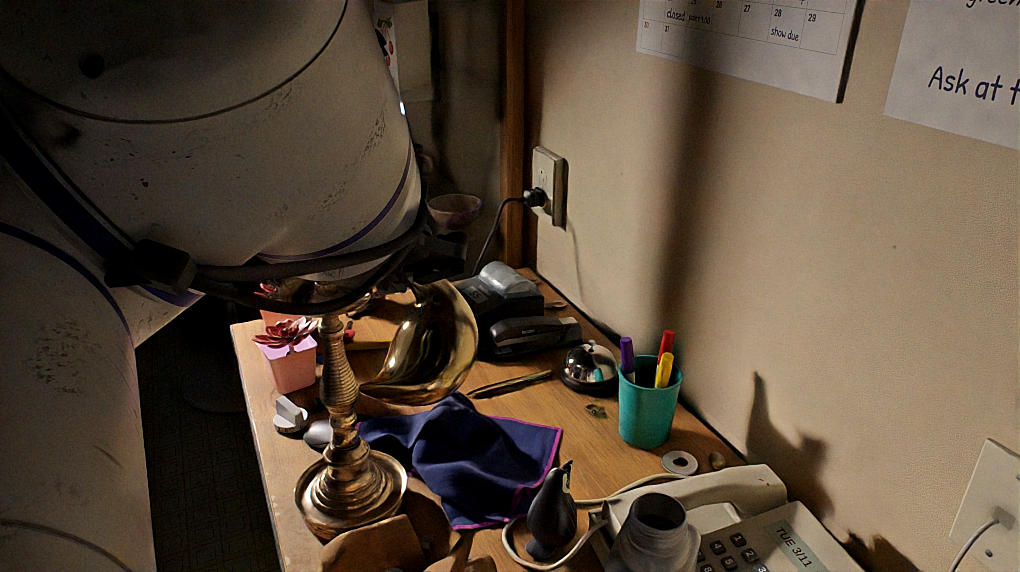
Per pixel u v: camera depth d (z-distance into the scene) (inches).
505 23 47.10
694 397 38.72
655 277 40.00
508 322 42.33
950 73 22.55
